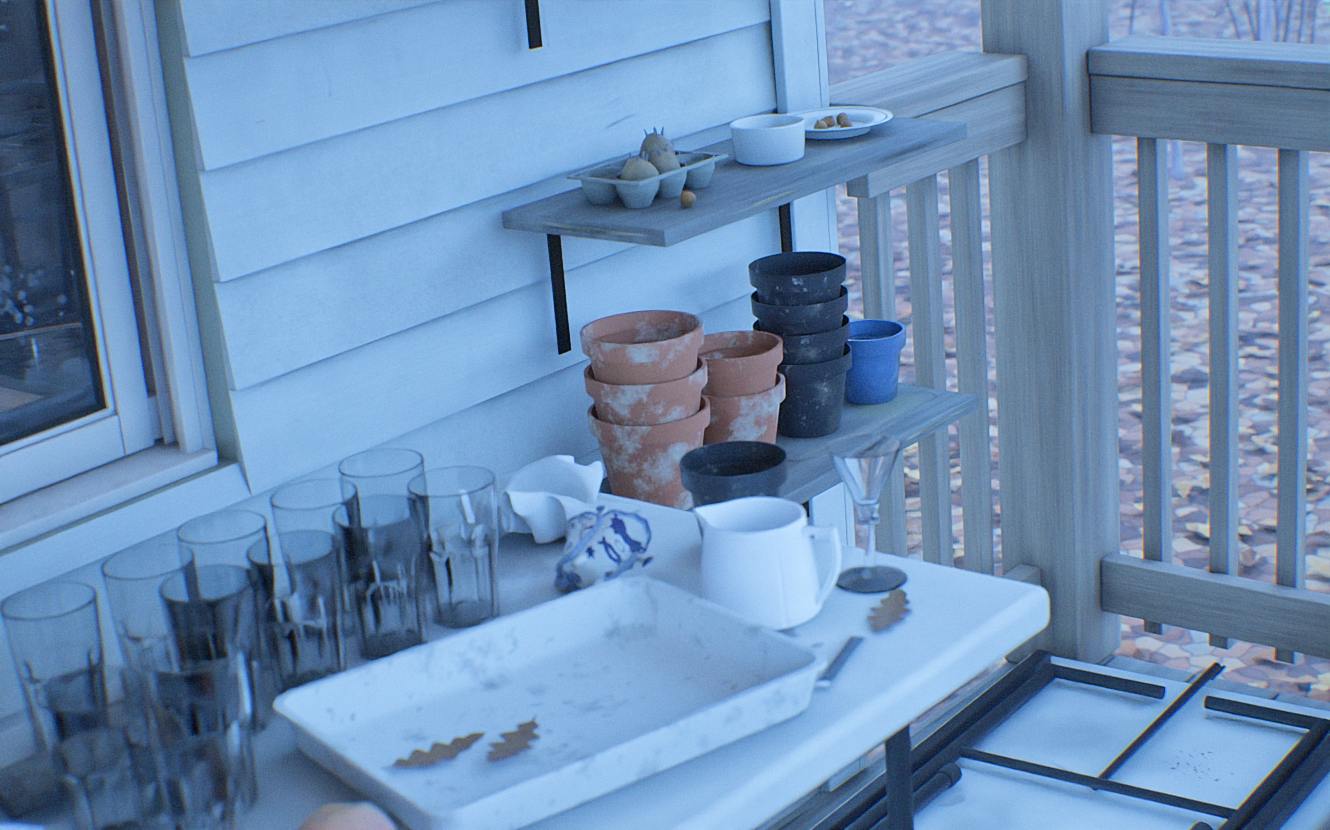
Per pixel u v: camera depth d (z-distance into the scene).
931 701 1.852
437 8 2.430
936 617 1.939
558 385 2.672
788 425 2.793
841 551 2.103
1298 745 3.063
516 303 2.595
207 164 2.204
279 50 2.266
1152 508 3.444
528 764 1.726
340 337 2.378
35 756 1.753
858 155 2.650
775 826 3.125
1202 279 7.859
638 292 2.756
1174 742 3.171
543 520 2.145
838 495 3.115
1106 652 3.555
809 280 2.709
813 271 2.816
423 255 2.464
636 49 2.680
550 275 2.590
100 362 2.265
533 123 2.569
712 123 2.812
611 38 2.646
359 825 1.501
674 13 2.730
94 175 2.216
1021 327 3.373
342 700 1.807
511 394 2.612
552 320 2.642
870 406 2.895
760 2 2.856
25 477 2.203
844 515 3.134
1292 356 3.212
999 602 1.958
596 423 2.545
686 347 2.506
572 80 2.615
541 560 2.143
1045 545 3.462
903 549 3.233
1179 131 3.180
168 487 2.250
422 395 2.489
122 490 2.213
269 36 2.241
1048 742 3.207
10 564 2.099
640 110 2.708
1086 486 3.421
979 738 3.199
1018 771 3.131
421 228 2.460
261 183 2.272
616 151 2.679
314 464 2.374
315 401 2.371
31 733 1.852
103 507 2.197
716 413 2.654
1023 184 3.296
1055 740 3.211
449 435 2.539
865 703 1.790
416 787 1.703
